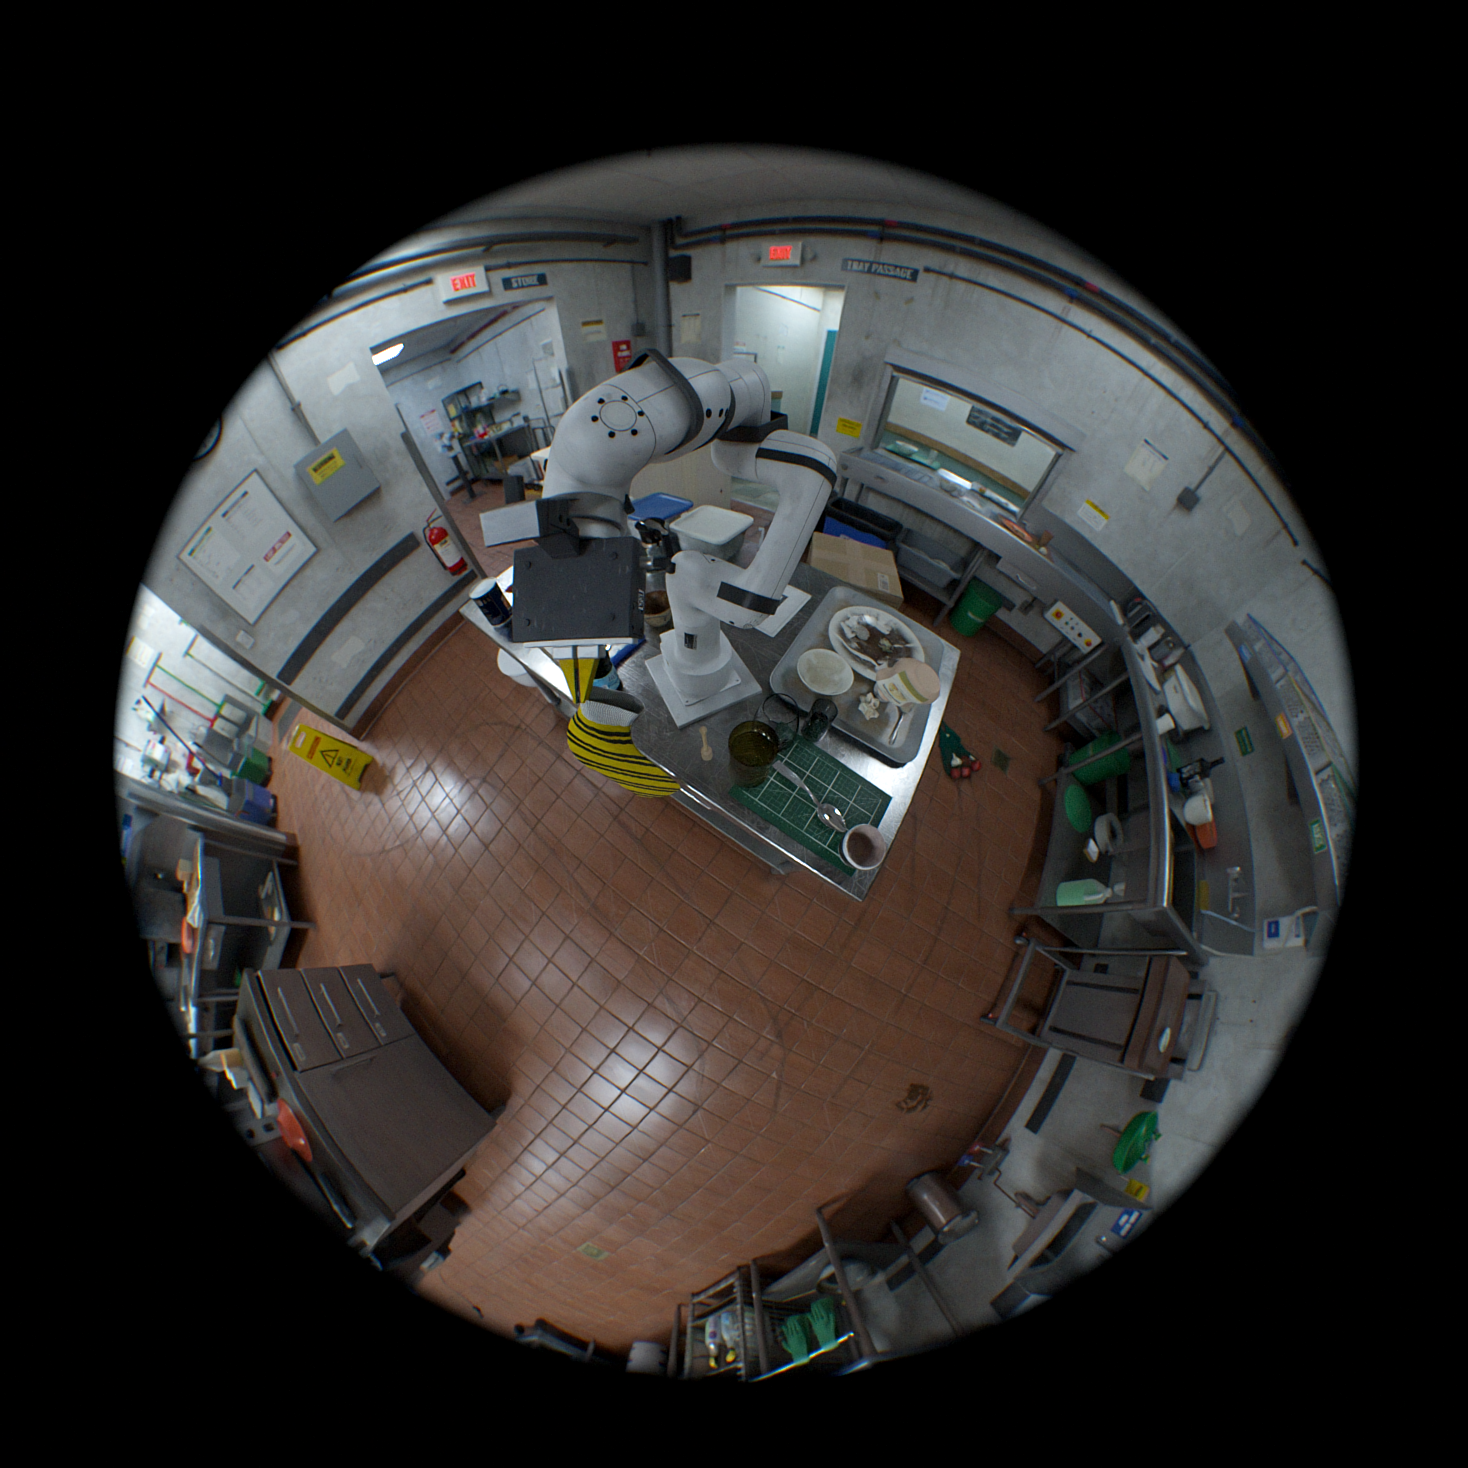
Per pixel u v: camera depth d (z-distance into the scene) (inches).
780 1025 43.42
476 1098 30.62
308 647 33.56
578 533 7.34
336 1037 15.07
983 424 63.32
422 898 46.08
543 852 52.73
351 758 50.39
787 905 51.67
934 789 60.94
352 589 38.45
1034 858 55.21
